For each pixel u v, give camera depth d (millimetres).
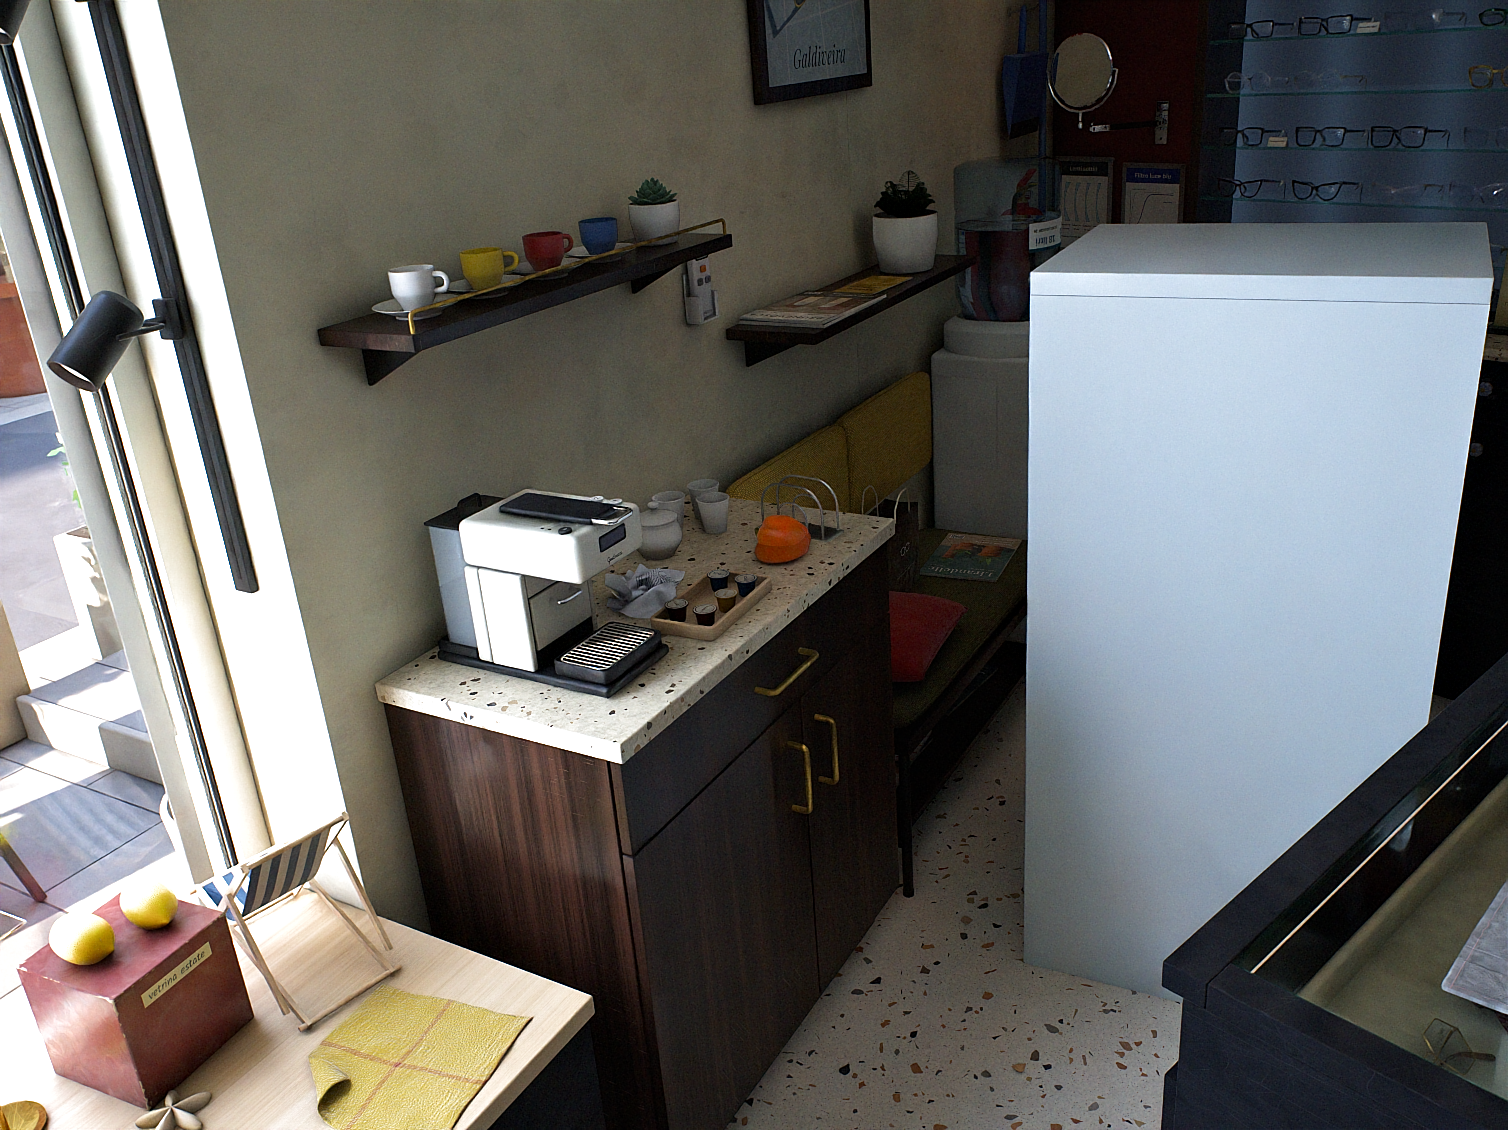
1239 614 1998
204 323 1551
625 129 2132
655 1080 1831
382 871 1869
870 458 2959
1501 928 1165
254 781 1881
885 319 3124
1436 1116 997
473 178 1840
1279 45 3383
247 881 1791
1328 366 1803
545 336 2025
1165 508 1987
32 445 6573
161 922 1556
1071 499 2051
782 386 2719
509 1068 1547
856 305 2543
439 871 1905
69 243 1544
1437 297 1709
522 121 1913
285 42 1536
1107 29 3772
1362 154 3311
